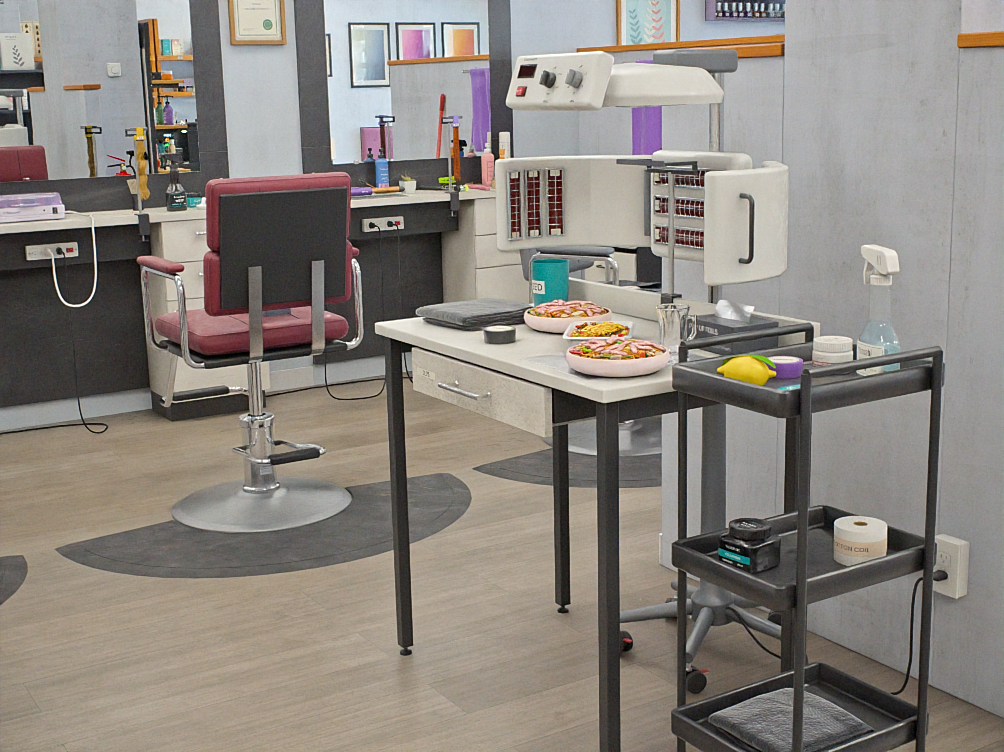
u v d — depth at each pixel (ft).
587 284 10.454
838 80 9.747
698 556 7.571
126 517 14.135
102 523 13.955
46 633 11.111
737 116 10.702
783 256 8.571
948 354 9.222
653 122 20.006
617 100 8.597
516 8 21.121
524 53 21.332
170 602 11.729
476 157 21.074
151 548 13.055
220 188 12.490
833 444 10.270
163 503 14.591
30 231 16.643
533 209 10.281
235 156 19.097
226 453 16.566
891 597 9.965
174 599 11.797
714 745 7.671
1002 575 9.075
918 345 9.436
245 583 12.143
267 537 13.297
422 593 11.798
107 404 18.706
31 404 18.154
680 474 7.787
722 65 9.381
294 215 12.923
